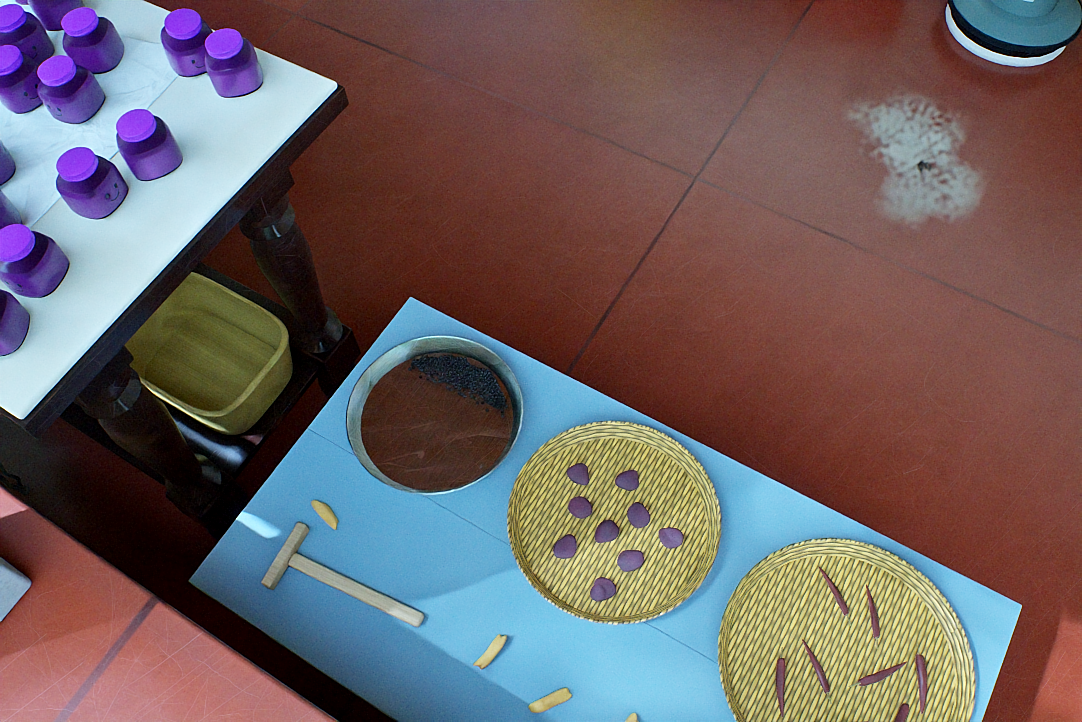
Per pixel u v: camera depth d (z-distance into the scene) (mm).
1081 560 1653
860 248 2017
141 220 1088
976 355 1874
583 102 2261
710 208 2084
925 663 1071
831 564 1135
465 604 1129
